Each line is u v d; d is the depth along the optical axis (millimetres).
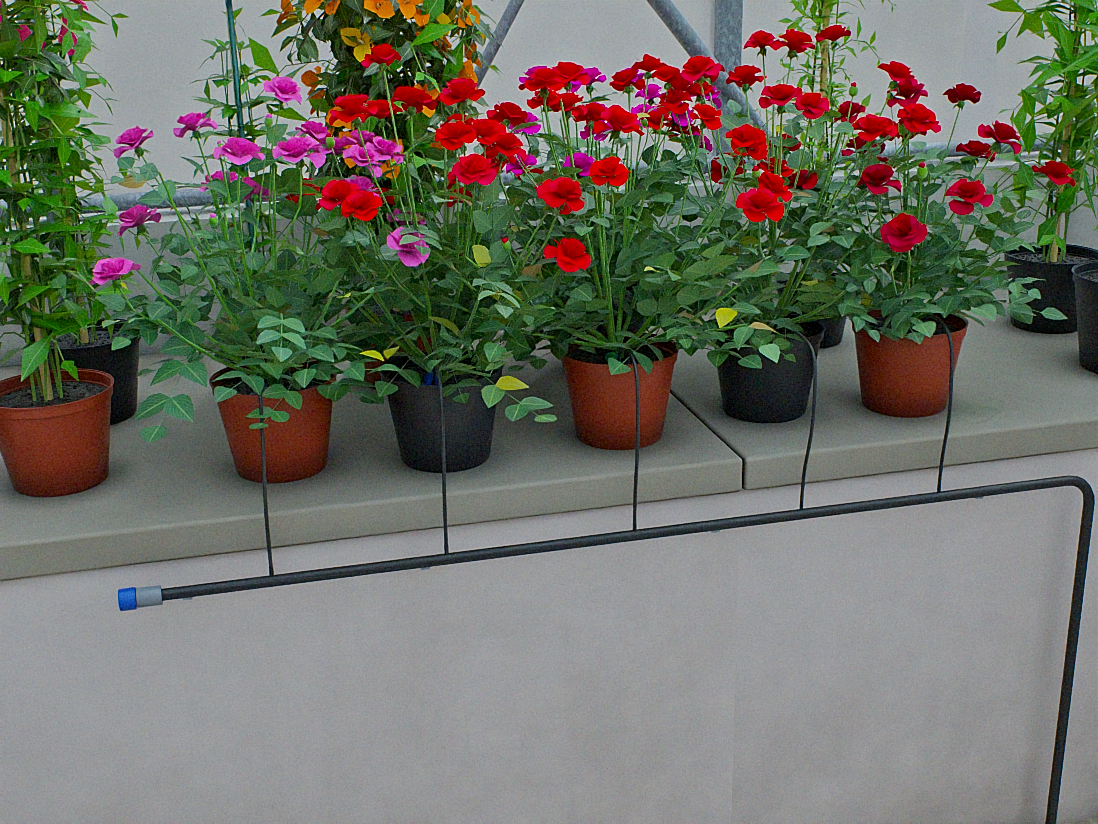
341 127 2099
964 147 2003
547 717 1894
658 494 1808
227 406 1744
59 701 1711
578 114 1918
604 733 1926
